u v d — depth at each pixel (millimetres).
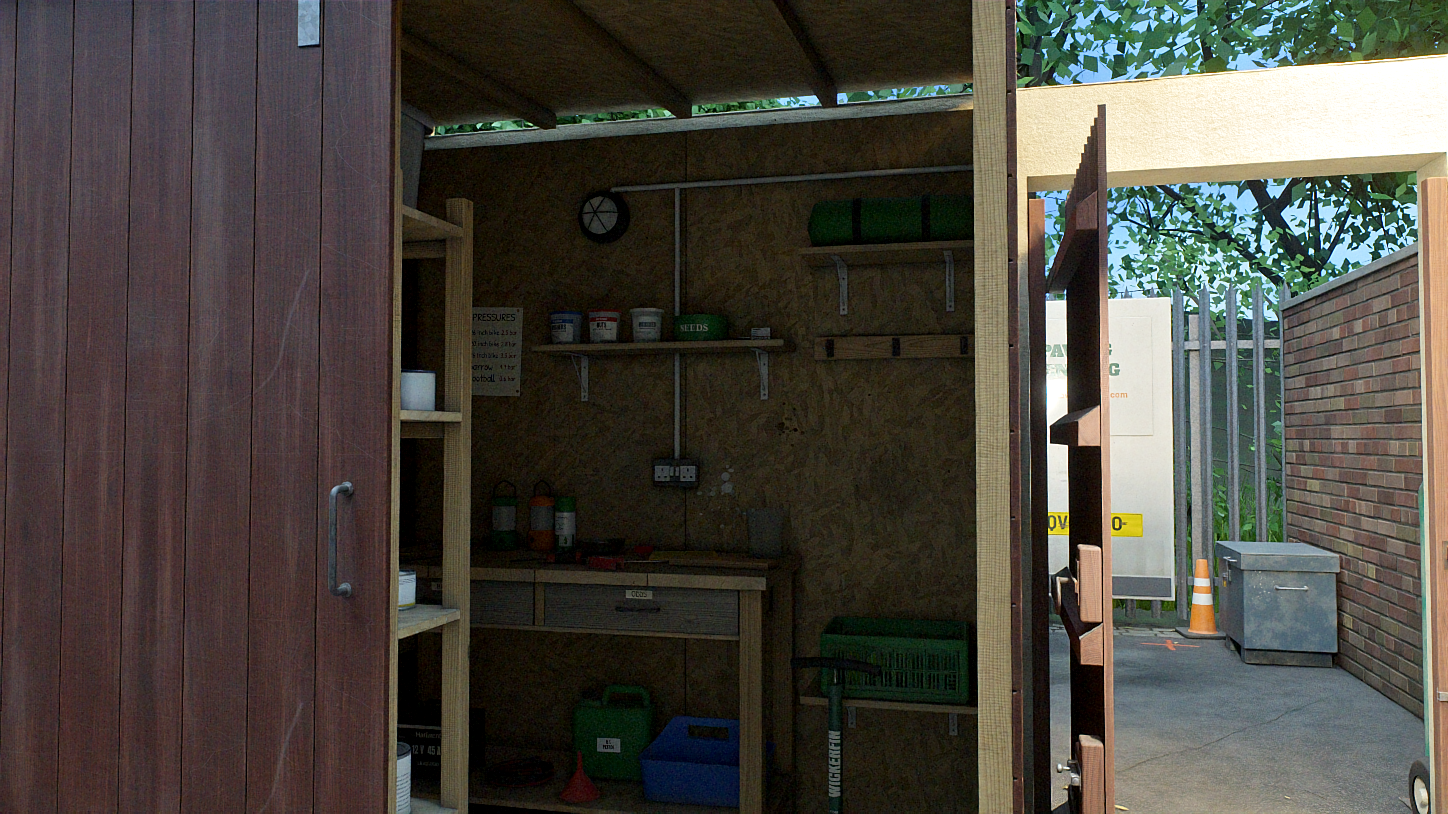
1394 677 4782
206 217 1746
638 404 3381
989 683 1458
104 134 1804
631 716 3085
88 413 1793
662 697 3329
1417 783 3209
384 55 1672
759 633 2740
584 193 3452
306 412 1686
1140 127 3086
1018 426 1460
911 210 2979
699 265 3345
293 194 1706
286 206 1708
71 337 1808
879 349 3173
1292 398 6357
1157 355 4913
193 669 1724
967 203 2951
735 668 3273
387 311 1656
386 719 1642
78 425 1798
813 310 3248
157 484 1753
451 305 2043
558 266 3467
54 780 1786
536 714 3434
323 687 1662
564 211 3468
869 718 3165
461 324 2036
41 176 1835
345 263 1677
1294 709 4663
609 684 3375
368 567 1649
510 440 3489
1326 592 5467
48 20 1842
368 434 1657
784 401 3262
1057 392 5015
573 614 2871
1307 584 5491
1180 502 6659
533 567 2910
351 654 1651
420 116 2006
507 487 3486
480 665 3490
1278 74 2996
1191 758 3964
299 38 1709
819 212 3037
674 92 3170
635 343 3179
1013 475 1460
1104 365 2145
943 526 3129
